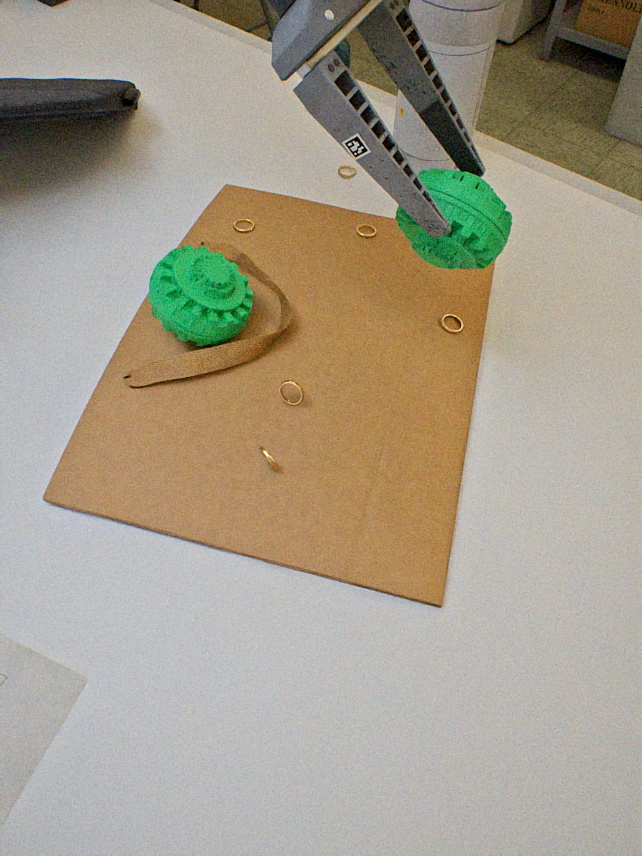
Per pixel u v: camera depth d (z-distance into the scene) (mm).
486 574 437
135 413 477
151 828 347
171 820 350
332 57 342
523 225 657
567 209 675
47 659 396
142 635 407
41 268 598
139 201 660
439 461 474
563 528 459
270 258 576
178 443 465
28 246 615
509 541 452
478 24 568
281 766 367
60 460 460
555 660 406
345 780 364
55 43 846
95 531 447
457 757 372
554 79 2224
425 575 426
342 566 428
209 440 467
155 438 467
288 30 340
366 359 512
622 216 671
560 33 2205
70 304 572
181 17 901
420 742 376
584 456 496
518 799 361
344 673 397
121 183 676
